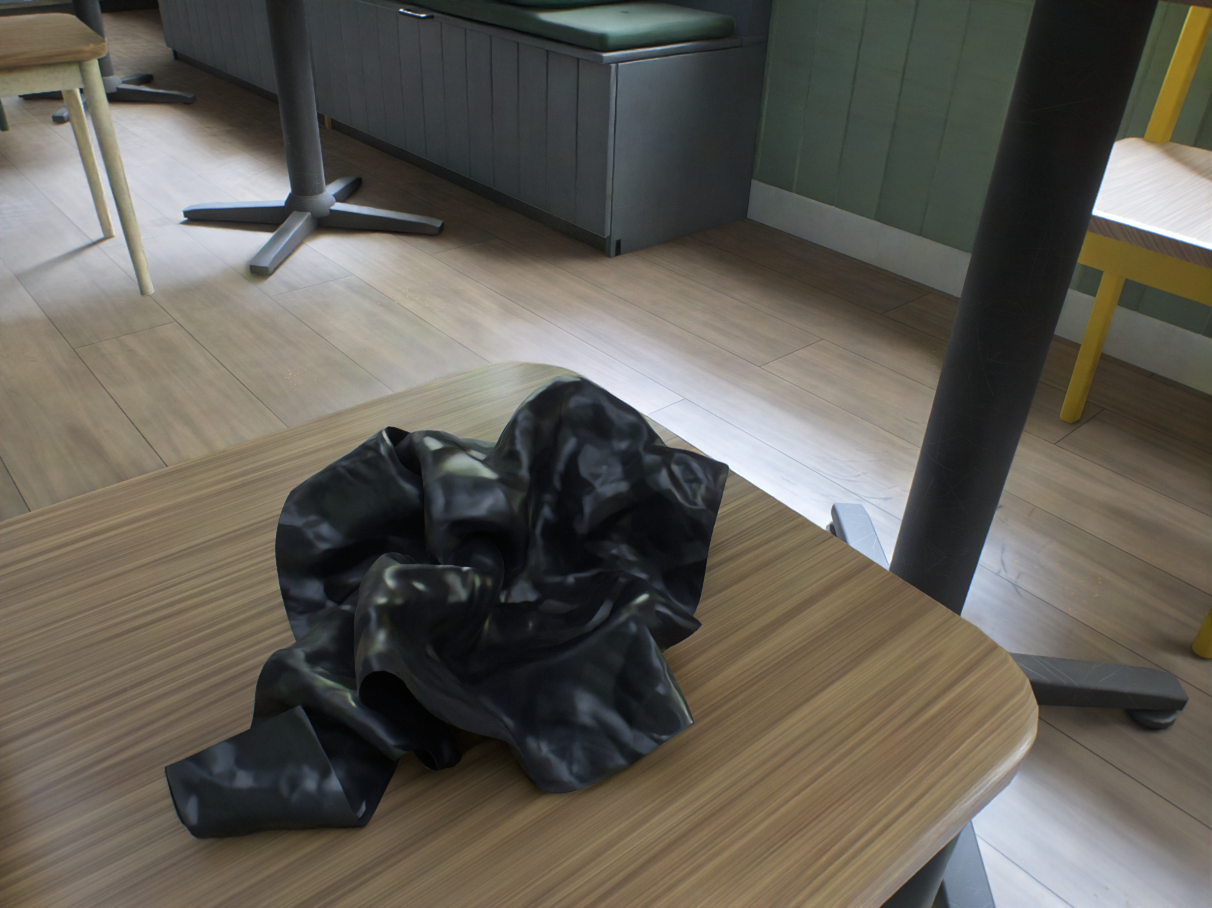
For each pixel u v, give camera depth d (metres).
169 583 0.441
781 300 1.860
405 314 1.747
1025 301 0.696
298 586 0.426
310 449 0.540
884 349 1.695
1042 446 1.436
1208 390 1.599
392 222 2.075
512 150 2.114
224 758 0.332
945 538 0.823
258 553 0.462
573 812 0.345
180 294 1.791
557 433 0.452
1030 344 0.716
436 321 1.727
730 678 0.404
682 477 0.435
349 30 2.482
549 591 0.442
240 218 2.104
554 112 1.958
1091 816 0.879
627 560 0.448
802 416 1.486
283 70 1.898
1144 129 1.536
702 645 0.420
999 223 0.683
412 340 1.659
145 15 4.491
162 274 1.869
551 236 2.112
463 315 1.752
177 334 1.650
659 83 1.884
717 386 1.557
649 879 0.324
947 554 0.831
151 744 0.363
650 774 0.361
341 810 0.329
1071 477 1.367
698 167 2.068
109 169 1.646
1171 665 1.050
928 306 1.864
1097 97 0.613
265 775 0.331
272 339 1.645
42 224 2.085
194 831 0.319
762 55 2.044
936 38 1.756
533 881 0.321
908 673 0.409
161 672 0.394
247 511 0.490
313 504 0.433
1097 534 1.253
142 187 2.317
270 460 0.530
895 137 1.894
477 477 0.409
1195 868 0.834
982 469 0.779
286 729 0.341
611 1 2.018
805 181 2.101
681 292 1.875
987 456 0.772
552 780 0.351
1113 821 0.875
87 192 2.275
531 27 1.897
